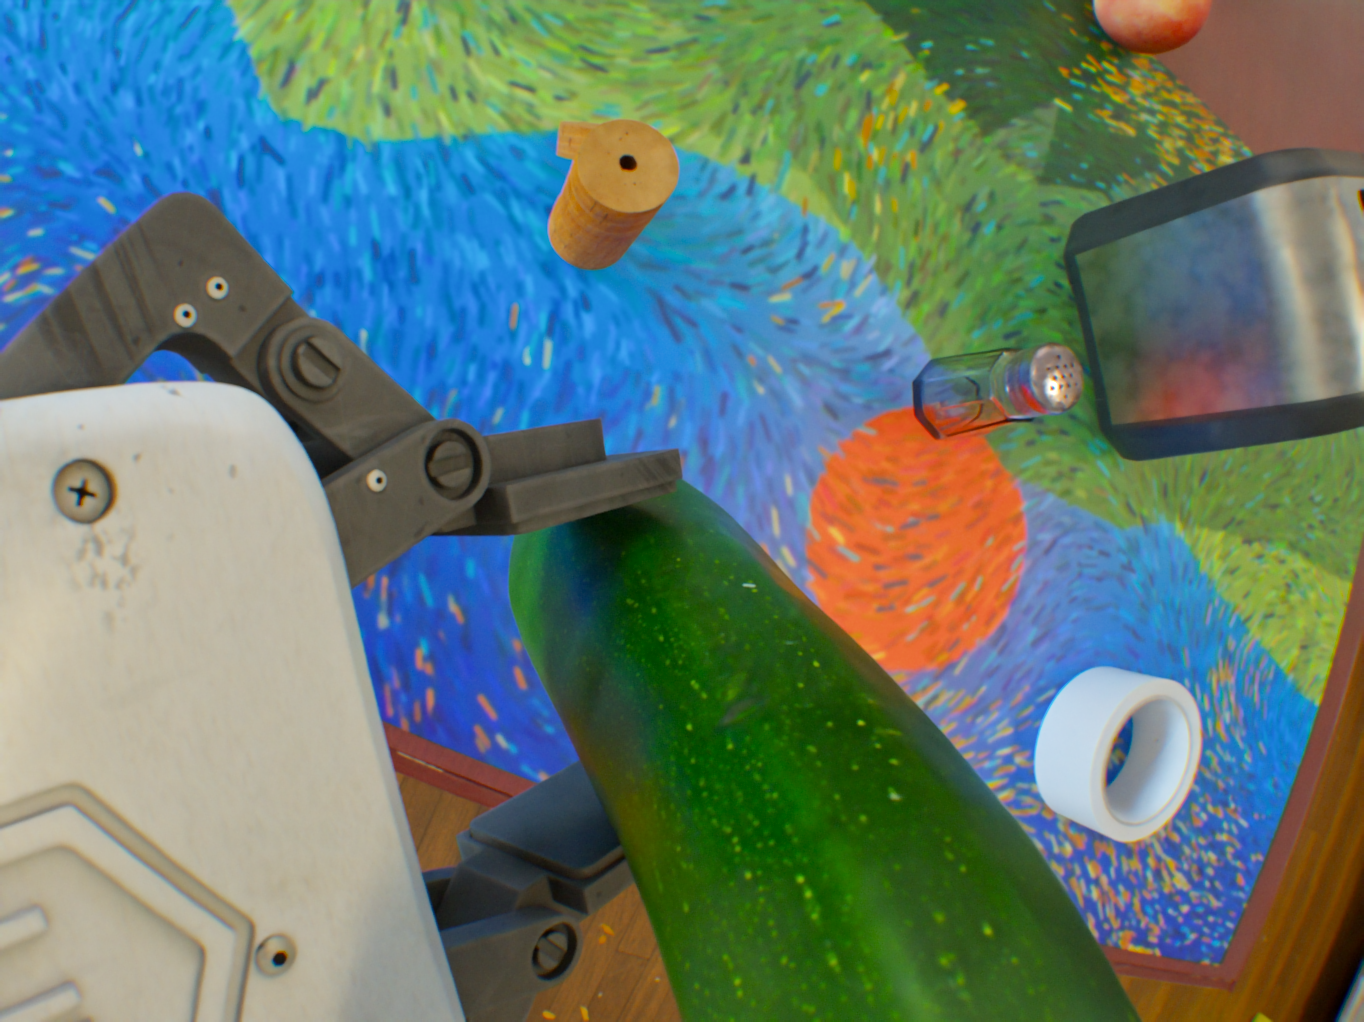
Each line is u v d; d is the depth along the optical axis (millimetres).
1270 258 309
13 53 299
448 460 102
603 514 140
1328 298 294
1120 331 407
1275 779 511
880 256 418
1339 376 296
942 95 435
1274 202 301
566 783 143
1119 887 462
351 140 347
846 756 70
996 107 446
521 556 157
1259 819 506
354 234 347
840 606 407
